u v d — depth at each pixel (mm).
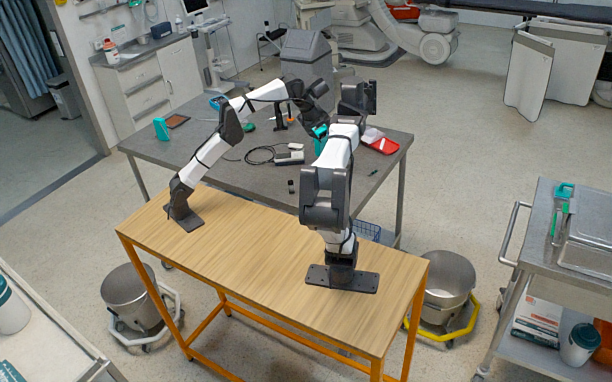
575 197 1171
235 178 1577
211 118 2037
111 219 2886
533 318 1572
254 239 1256
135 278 2063
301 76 3555
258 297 1071
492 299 2041
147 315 1909
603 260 1023
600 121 3446
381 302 1023
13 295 1014
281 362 1874
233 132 1247
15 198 3252
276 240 1245
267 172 1590
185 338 2018
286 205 1428
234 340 1993
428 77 4503
